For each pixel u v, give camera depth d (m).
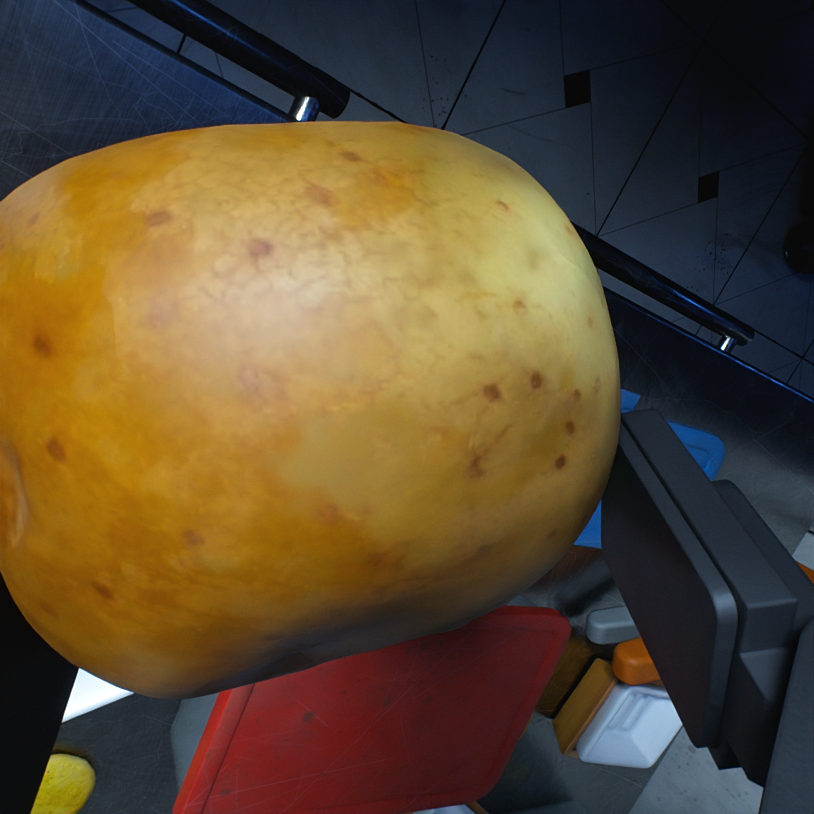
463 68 1.345
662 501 0.092
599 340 0.086
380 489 0.072
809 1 1.648
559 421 0.082
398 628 0.098
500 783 0.713
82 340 0.070
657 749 0.731
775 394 0.669
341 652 0.107
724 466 0.677
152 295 0.068
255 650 0.086
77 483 0.073
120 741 0.489
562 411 0.082
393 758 0.509
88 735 0.476
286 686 0.438
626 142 1.574
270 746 0.451
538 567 0.096
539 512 0.087
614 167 1.585
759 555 0.082
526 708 0.554
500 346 0.073
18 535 0.082
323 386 0.068
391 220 0.071
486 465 0.077
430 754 0.526
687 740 0.940
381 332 0.068
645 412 0.106
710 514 0.088
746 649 0.080
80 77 0.335
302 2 1.182
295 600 0.078
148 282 0.069
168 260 0.069
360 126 0.082
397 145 0.078
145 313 0.068
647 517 0.096
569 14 1.399
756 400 0.660
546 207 0.084
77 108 0.339
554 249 0.081
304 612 0.080
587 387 0.084
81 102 0.339
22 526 0.080
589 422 0.086
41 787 0.461
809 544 0.893
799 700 0.070
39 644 0.109
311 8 1.191
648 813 0.953
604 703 0.674
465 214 0.075
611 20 1.444
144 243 0.070
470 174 0.079
